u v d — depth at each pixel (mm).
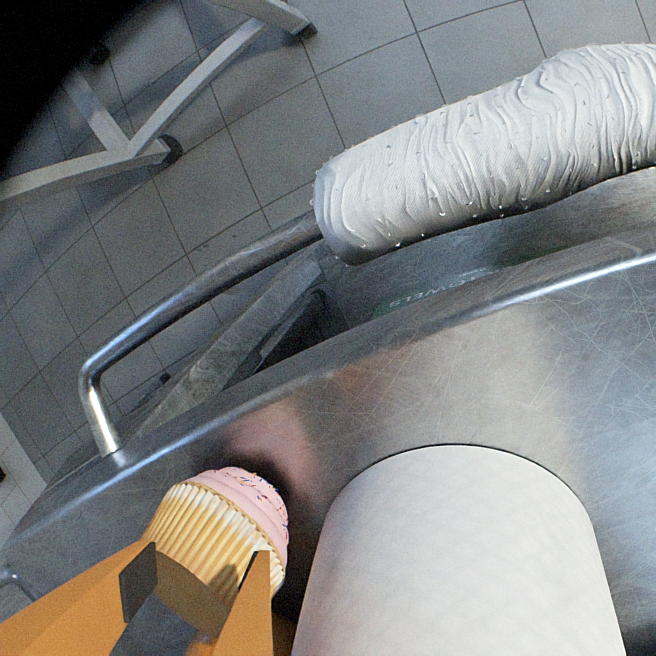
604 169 227
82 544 221
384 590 156
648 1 735
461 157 201
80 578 101
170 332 1005
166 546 161
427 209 219
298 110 795
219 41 664
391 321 205
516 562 170
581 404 211
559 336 194
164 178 807
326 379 193
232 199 872
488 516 184
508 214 259
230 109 760
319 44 721
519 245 803
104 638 103
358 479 214
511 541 177
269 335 938
